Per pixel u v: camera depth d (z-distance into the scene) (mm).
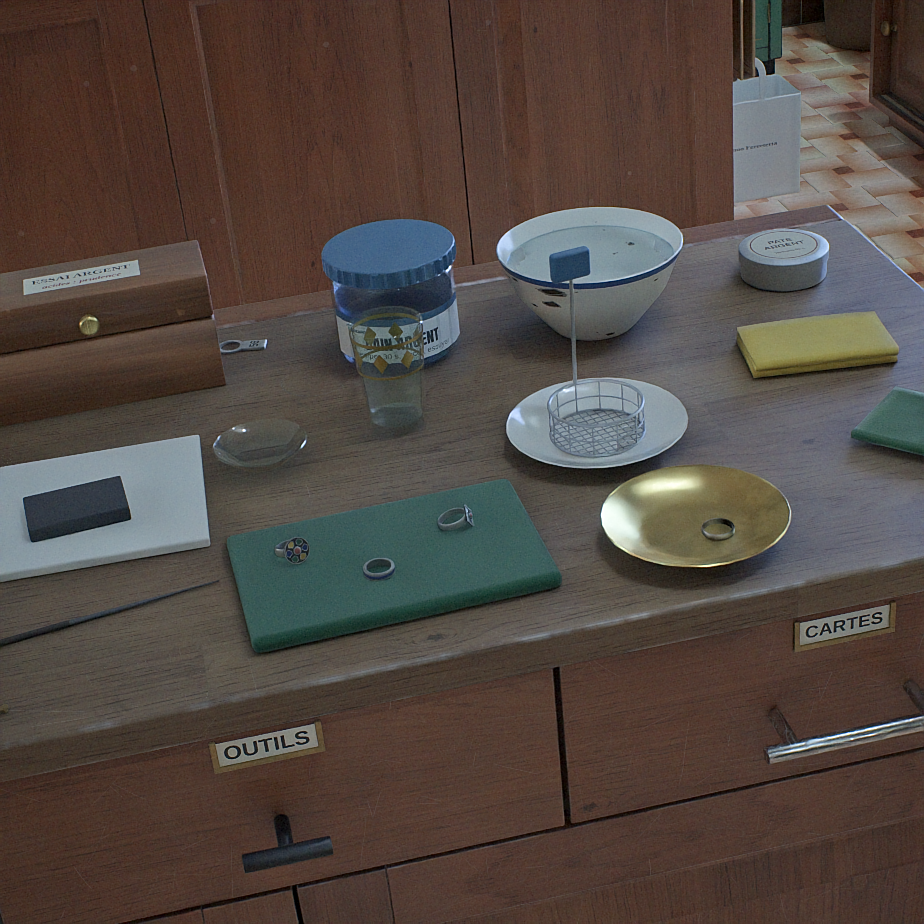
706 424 1253
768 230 1476
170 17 2695
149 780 1060
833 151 4120
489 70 2848
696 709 1127
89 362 1340
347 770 1089
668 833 1176
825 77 4581
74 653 1078
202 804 1078
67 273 1353
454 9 2785
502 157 2928
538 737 1110
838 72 4606
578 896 1198
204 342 1354
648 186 3014
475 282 1505
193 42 2722
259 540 1150
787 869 1225
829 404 1262
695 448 1225
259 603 1086
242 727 1035
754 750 1155
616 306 1339
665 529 1132
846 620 1116
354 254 1348
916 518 1123
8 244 2819
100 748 1021
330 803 1100
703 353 1349
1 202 2783
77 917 1101
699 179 3027
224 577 1137
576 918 1204
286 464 1258
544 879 1172
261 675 1041
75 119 2743
